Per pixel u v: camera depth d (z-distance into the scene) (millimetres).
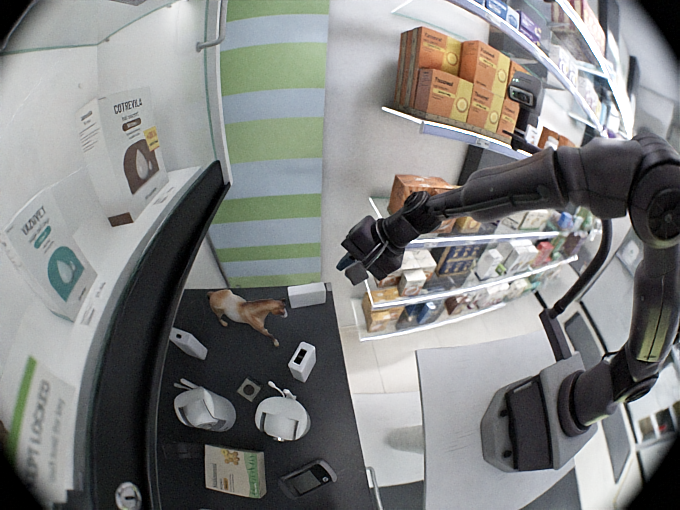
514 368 357
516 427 200
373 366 1223
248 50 351
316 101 482
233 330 460
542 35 208
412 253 829
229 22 278
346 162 639
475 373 368
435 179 591
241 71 388
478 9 158
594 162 58
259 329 387
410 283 734
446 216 227
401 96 435
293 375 373
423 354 417
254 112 473
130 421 59
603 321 962
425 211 269
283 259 847
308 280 955
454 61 315
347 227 814
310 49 380
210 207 268
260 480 195
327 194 708
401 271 772
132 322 98
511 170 141
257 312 368
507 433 211
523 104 228
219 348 419
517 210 146
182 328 439
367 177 684
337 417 332
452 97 329
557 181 95
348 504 184
